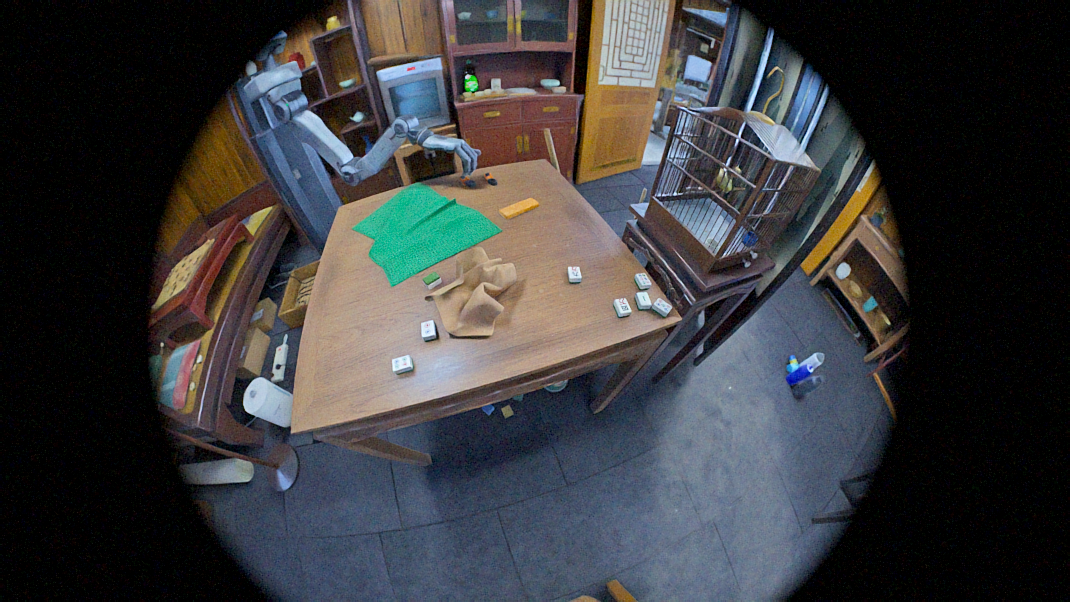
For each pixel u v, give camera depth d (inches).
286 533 29.65
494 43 46.50
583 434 43.29
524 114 61.42
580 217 28.76
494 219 28.62
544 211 29.43
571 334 20.01
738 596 23.54
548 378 21.05
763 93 20.25
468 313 19.16
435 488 38.05
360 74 48.31
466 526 34.74
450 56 46.44
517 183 33.58
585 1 45.82
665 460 39.85
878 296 45.11
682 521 33.56
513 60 58.19
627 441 42.23
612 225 76.52
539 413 45.67
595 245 25.92
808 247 21.92
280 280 65.05
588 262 24.48
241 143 44.25
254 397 34.11
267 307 55.96
